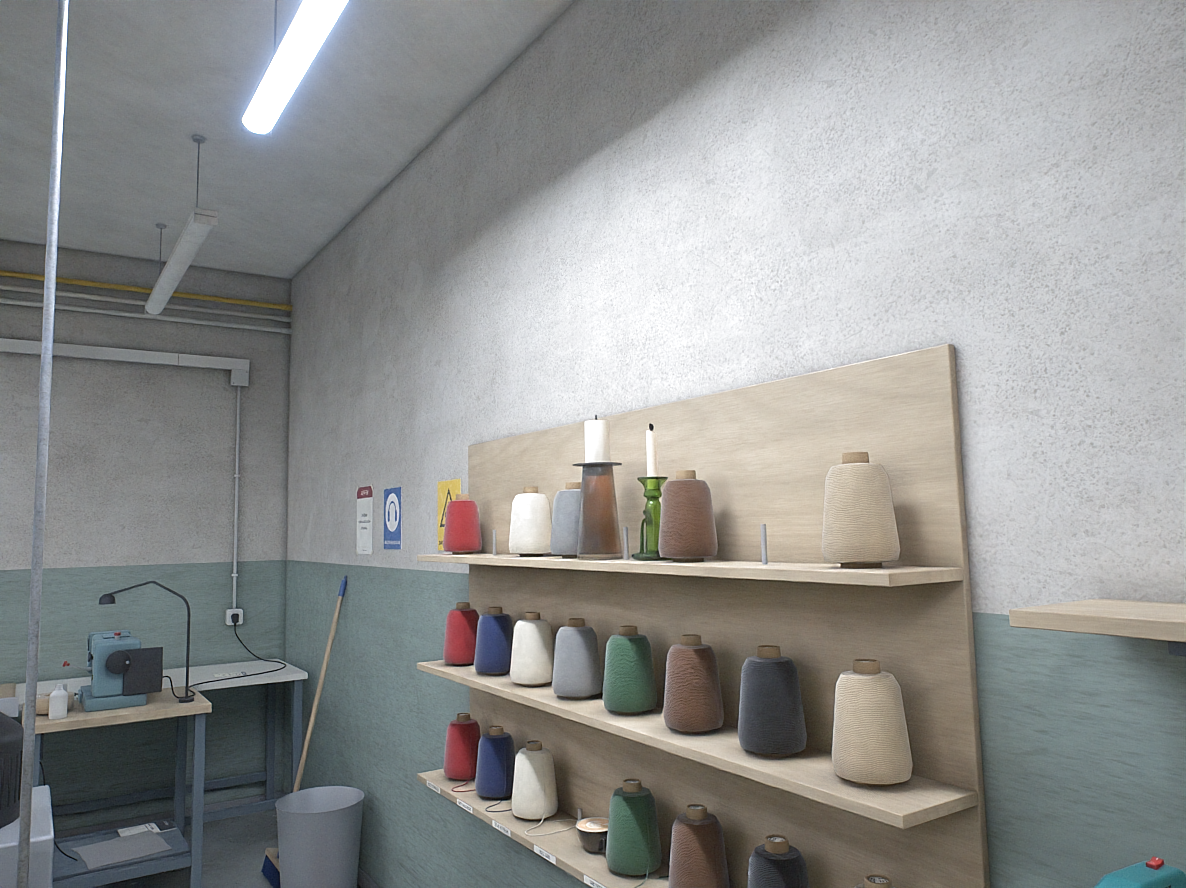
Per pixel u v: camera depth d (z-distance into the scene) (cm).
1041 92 128.4
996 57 134.8
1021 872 126.2
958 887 132.6
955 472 135.9
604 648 215.6
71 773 422.0
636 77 216.9
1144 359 115.0
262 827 437.1
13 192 370.9
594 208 231.0
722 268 186.8
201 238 318.8
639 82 215.8
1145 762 113.0
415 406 333.1
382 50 267.4
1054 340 125.3
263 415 489.1
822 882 154.8
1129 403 116.4
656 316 206.0
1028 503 127.6
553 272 248.0
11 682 412.4
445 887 292.7
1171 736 110.6
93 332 446.3
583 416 231.4
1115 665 116.6
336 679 402.3
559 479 237.1
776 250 173.3
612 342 221.2
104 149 331.6
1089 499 120.3
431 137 327.1
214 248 448.4
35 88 285.8
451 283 308.8
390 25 254.3
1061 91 125.9
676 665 171.3
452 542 263.4
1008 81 132.9
